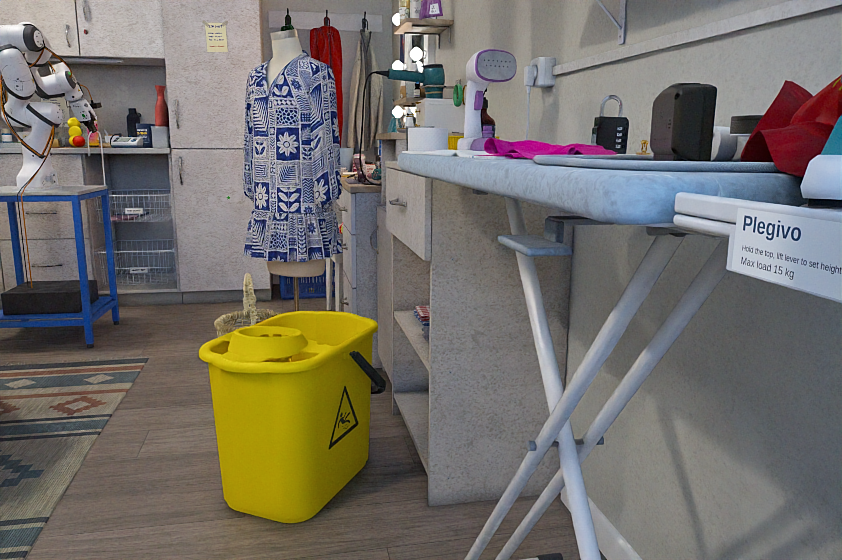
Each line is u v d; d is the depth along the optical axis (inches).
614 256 56.15
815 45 34.14
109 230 127.72
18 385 98.25
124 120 155.72
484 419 65.90
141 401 93.05
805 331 35.50
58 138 149.71
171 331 127.43
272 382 59.63
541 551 59.42
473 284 62.76
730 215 12.65
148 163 158.71
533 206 62.39
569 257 64.20
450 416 65.07
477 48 93.31
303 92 88.14
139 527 62.65
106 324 131.95
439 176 32.45
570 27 63.10
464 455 66.26
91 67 152.03
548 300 64.68
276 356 60.42
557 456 68.49
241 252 147.38
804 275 10.85
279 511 63.00
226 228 145.67
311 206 91.91
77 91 128.36
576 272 63.69
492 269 62.84
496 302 63.61
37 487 69.35
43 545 59.69
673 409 48.17
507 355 64.98
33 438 80.76
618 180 15.45
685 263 46.10
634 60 51.84
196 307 145.98
